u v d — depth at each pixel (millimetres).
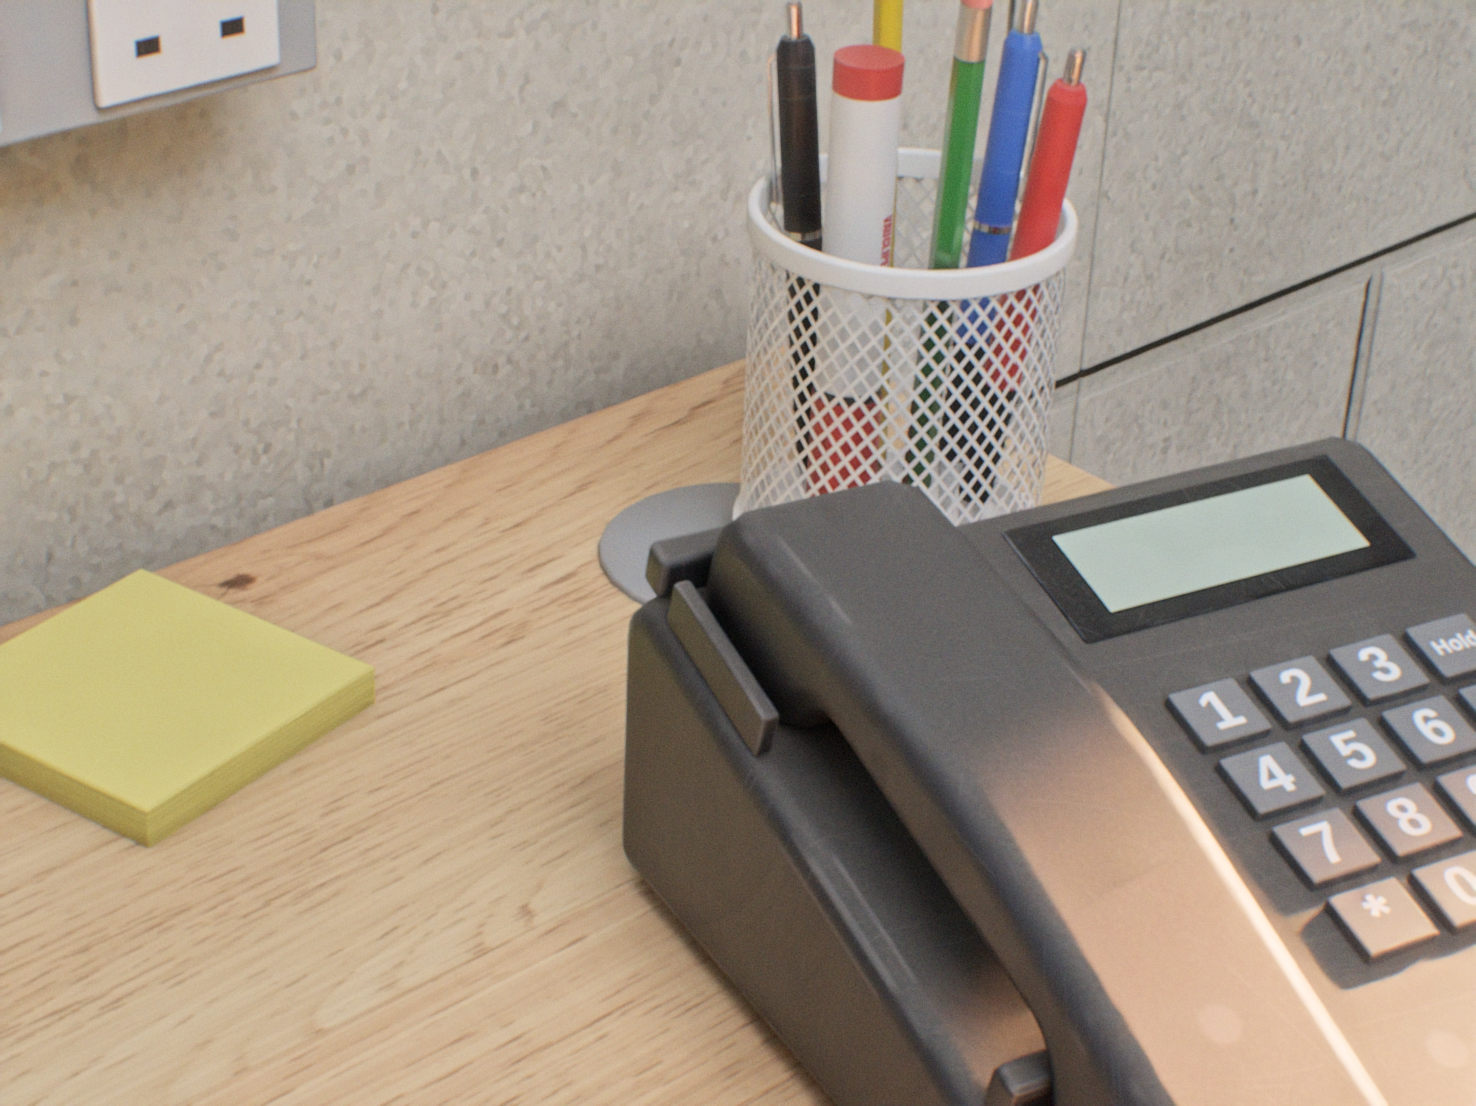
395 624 718
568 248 813
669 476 793
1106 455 1040
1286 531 637
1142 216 998
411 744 671
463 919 613
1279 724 594
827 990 548
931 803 516
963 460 706
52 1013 580
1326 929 554
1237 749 586
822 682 543
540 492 782
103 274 707
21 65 619
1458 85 1107
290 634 692
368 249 762
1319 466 657
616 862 634
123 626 692
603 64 794
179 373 735
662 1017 587
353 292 764
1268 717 594
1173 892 504
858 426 701
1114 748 525
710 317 865
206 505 758
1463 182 1138
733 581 568
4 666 674
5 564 720
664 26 805
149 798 630
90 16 625
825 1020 551
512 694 692
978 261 735
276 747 658
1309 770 585
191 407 742
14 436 707
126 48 632
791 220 721
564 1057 575
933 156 746
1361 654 609
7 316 692
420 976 596
